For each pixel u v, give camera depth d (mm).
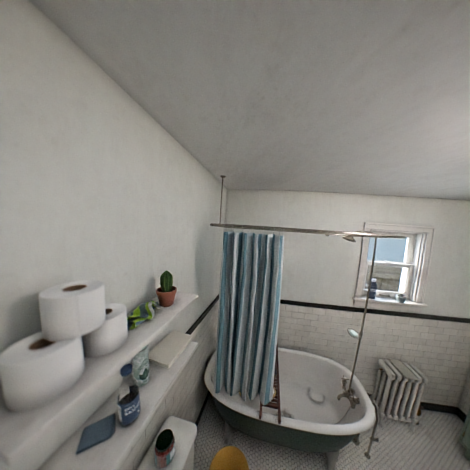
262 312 949
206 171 1151
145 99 498
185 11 272
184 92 468
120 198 500
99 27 296
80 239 392
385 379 1348
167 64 379
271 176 1209
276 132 653
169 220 777
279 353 1613
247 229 1691
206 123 621
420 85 371
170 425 754
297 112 526
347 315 1538
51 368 246
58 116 319
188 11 272
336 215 1510
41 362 235
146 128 570
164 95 481
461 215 1286
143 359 534
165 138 682
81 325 298
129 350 385
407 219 1383
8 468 263
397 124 521
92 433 380
